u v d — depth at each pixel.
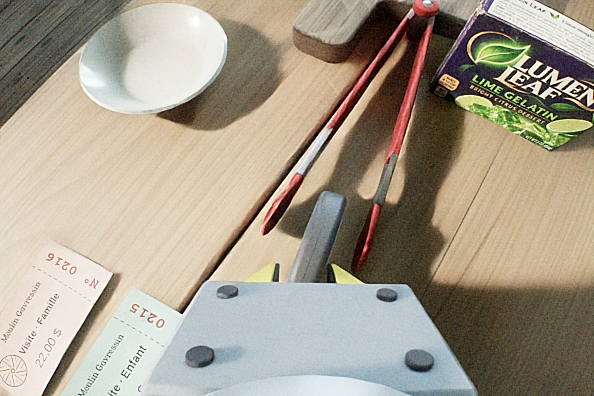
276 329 0.083
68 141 0.204
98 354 0.164
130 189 0.194
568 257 0.184
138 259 0.182
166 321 0.172
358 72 0.221
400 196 0.194
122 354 0.166
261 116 0.209
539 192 0.196
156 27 0.218
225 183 0.196
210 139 0.204
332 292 0.103
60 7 1.417
